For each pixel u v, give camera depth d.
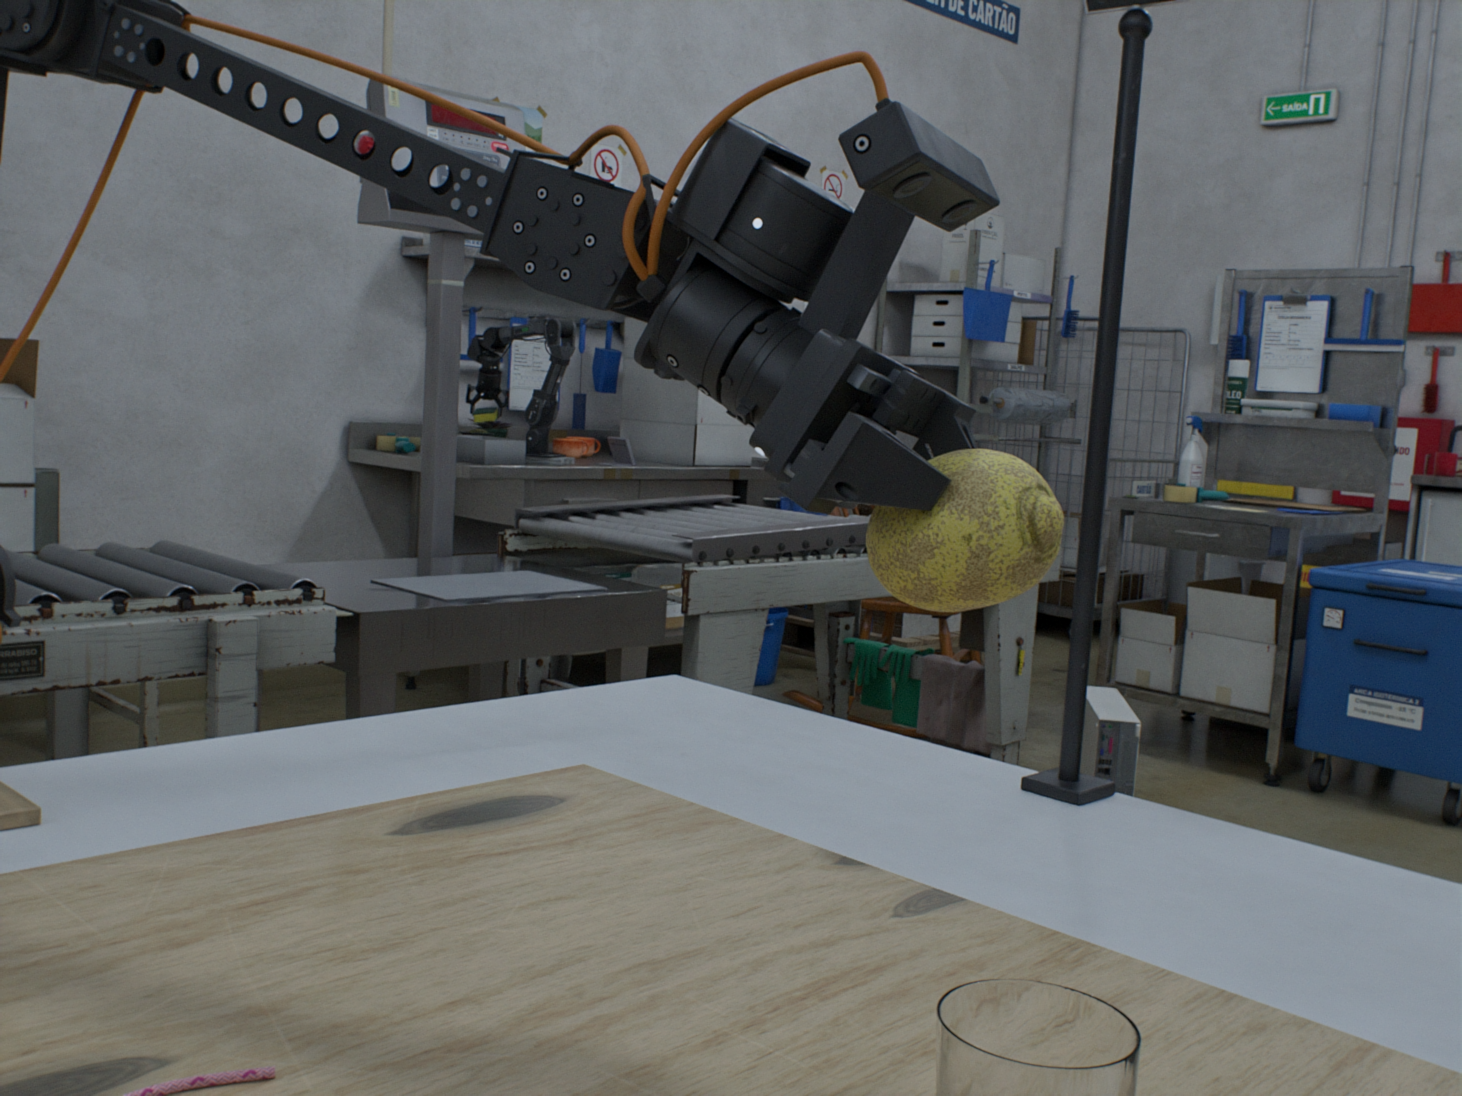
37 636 1.776
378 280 4.552
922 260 6.516
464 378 4.828
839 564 2.937
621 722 1.388
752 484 4.924
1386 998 0.828
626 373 4.997
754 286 0.660
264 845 0.968
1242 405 4.684
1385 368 4.498
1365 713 3.960
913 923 0.898
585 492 4.414
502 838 1.014
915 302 6.199
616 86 5.141
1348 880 1.040
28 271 3.806
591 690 1.525
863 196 0.640
